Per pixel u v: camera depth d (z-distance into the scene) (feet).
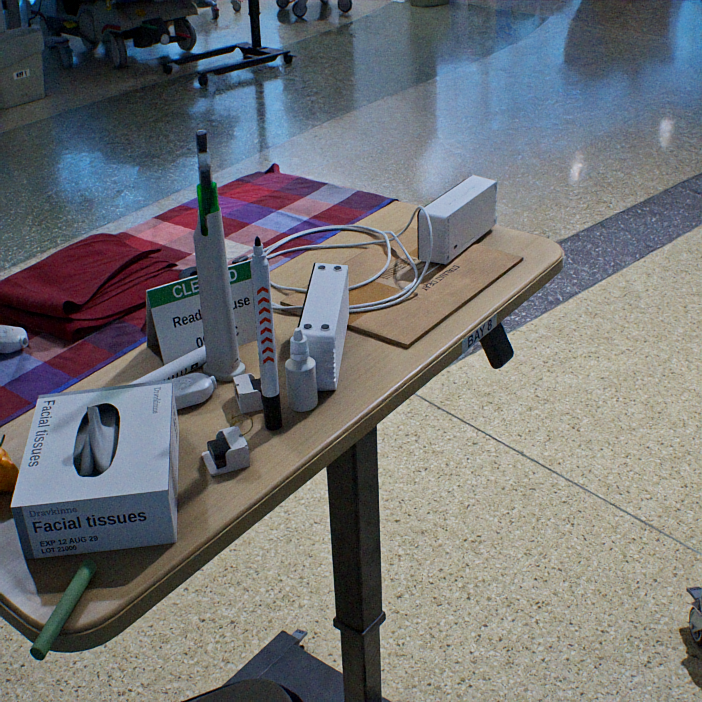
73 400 2.565
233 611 6.303
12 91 18.371
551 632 5.984
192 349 3.030
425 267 3.332
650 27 22.314
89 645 2.060
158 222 4.067
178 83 19.044
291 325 3.206
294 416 2.732
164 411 2.497
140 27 20.829
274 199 4.231
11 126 17.204
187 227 4.003
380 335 3.088
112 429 2.480
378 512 4.471
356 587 4.530
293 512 7.181
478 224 3.674
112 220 12.589
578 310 9.735
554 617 6.096
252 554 6.791
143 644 6.062
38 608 2.094
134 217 12.630
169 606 6.362
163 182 13.779
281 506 7.249
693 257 10.739
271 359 2.578
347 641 4.774
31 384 2.950
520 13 24.043
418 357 2.984
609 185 12.839
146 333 3.203
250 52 20.333
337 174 13.638
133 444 2.372
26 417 2.791
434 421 8.135
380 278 3.452
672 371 8.623
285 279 3.518
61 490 2.218
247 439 2.644
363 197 4.178
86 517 2.209
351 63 19.668
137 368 3.011
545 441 7.796
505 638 5.969
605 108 16.127
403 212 4.030
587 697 5.504
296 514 7.159
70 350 3.129
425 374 2.947
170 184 13.682
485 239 3.748
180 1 20.984
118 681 5.790
